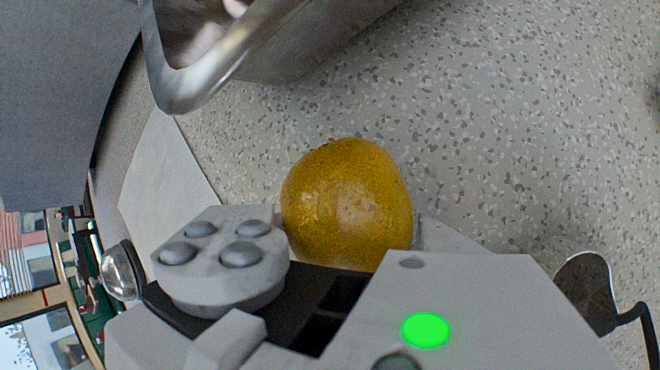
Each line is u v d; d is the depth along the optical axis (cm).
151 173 17.5
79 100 15.7
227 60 5.3
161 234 17.4
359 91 10.6
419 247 7.2
